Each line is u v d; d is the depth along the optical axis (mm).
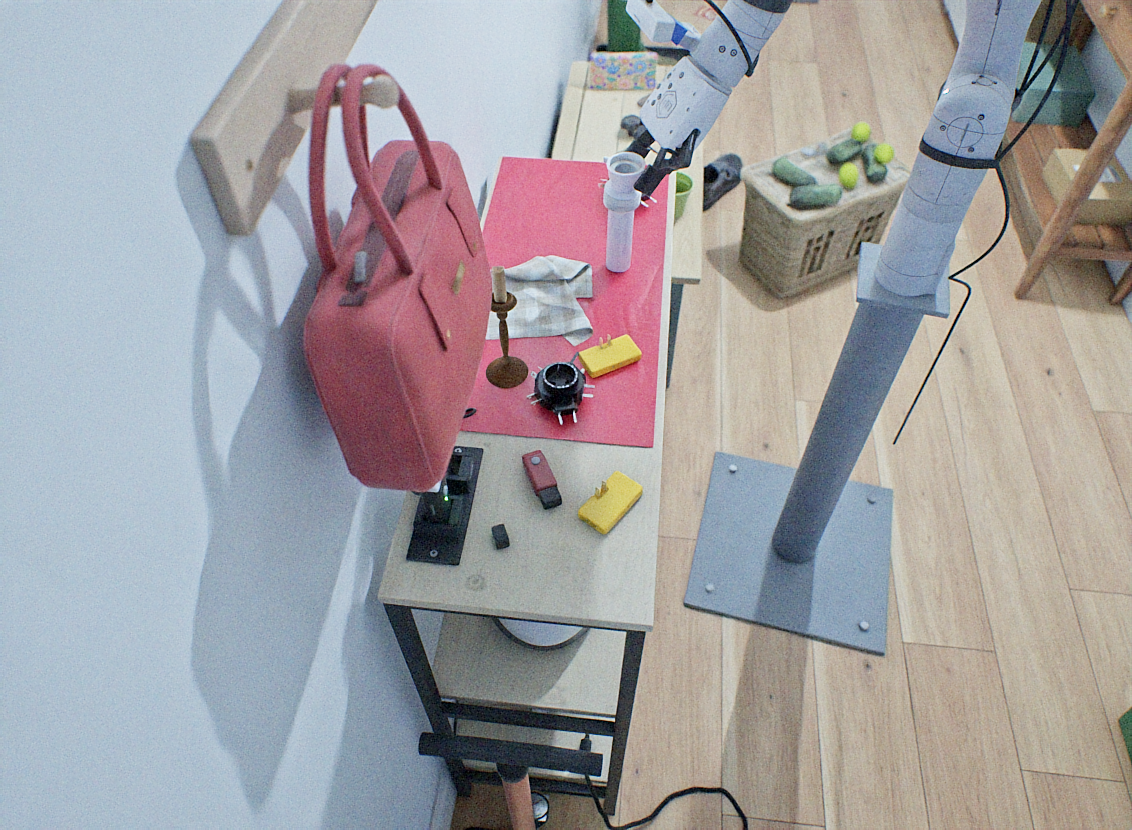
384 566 1059
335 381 659
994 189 2833
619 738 1258
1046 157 2581
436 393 717
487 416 1117
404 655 1100
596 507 1012
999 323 2436
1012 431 2189
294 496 746
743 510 2036
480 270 822
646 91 2404
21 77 380
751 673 1794
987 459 2135
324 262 671
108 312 459
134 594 507
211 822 635
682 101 1079
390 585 966
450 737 1099
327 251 660
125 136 460
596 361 1157
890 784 1649
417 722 1326
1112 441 2164
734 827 1605
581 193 1416
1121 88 2617
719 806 1629
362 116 694
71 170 419
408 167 752
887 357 1393
